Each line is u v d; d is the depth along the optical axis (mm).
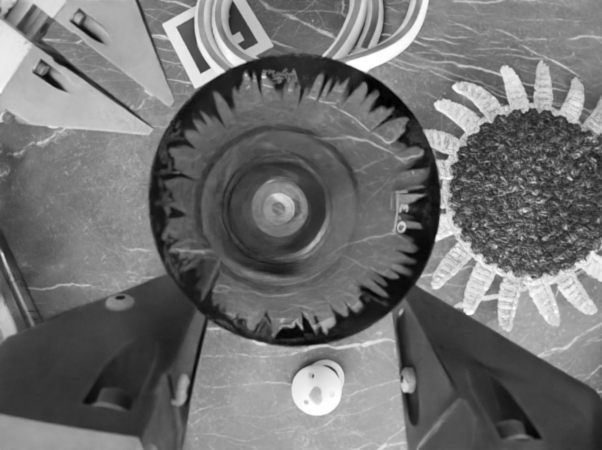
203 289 93
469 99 364
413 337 93
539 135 349
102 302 82
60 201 391
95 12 164
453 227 346
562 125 347
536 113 349
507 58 366
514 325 333
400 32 351
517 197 340
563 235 334
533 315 332
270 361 349
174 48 402
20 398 54
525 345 329
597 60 357
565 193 340
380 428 332
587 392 70
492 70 366
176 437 79
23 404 53
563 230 334
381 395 336
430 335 86
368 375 340
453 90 367
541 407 65
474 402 66
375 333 344
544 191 339
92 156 395
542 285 332
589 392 70
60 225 388
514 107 356
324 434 336
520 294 333
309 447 336
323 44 386
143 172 386
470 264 344
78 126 183
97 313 78
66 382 58
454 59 371
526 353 82
